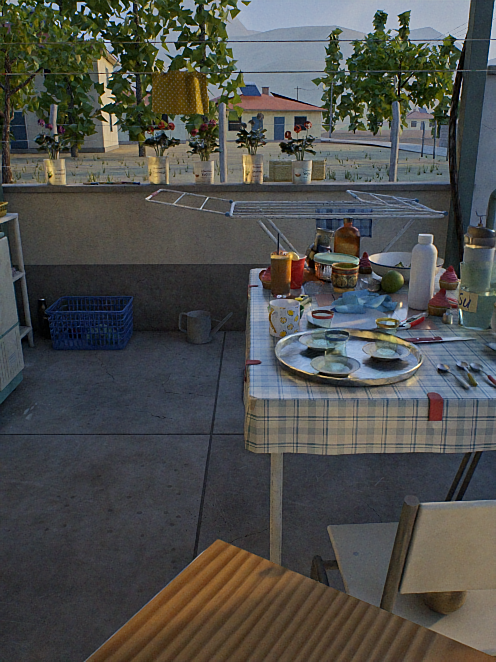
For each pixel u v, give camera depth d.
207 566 0.696
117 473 2.333
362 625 0.611
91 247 3.798
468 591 1.112
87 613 1.658
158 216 3.732
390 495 2.184
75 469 2.362
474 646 0.994
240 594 0.653
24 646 1.554
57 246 3.798
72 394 3.032
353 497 2.174
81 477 2.308
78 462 2.412
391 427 1.224
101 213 3.730
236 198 3.693
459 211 3.507
